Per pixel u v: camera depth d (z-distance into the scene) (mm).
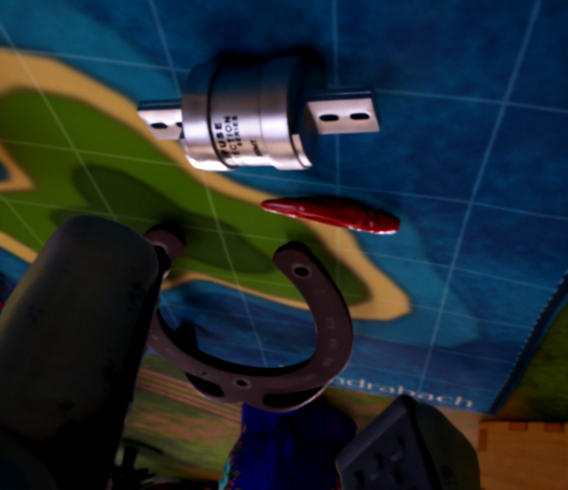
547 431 404
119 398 56
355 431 506
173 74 191
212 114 166
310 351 378
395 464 85
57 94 211
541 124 177
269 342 379
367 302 303
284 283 303
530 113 175
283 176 226
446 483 80
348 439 496
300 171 221
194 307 354
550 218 213
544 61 158
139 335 64
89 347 57
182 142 171
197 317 367
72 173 253
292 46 172
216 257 293
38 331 56
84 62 195
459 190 212
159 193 253
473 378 356
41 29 186
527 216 215
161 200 257
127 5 171
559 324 288
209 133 167
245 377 335
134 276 69
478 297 272
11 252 336
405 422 88
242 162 174
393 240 249
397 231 242
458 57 163
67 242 68
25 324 57
